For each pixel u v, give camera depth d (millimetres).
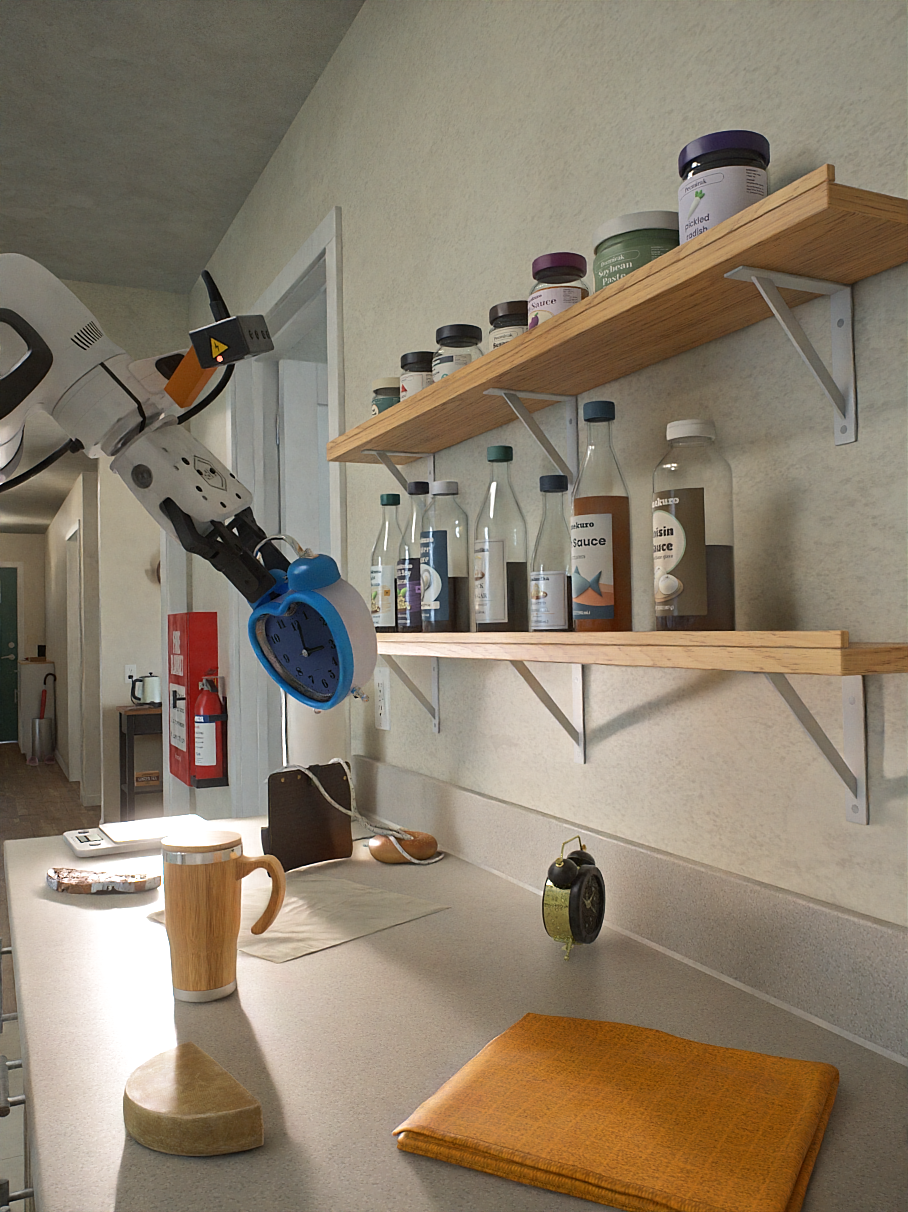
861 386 831
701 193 863
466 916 1185
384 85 1803
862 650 680
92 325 866
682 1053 766
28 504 9109
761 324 937
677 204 1048
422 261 1654
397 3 1745
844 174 846
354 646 859
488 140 1436
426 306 1641
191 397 873
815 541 878
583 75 1210
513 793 1383
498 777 1423
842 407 840
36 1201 642
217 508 861
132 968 1025
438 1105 690
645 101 1097
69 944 1108
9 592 11652
